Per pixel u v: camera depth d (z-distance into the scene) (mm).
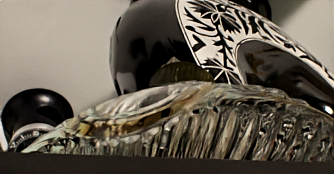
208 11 322
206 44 289
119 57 299
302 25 453
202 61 277
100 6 419
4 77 437
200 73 187
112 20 426
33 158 84
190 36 290
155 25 295
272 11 443
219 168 83
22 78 439
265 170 83
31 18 416
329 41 465
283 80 342
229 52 298
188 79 182
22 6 410
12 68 434
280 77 340
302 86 349
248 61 310
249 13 361
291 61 351
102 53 439
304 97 348
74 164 83
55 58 435
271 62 335
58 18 419
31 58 432
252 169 83
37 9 413
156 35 290
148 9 309
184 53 280
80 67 442
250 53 319
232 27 325
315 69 359
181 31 293
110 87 455
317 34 460
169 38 287
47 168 81
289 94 345
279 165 85
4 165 82
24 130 419
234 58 296
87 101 459
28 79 441
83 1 415
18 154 85
